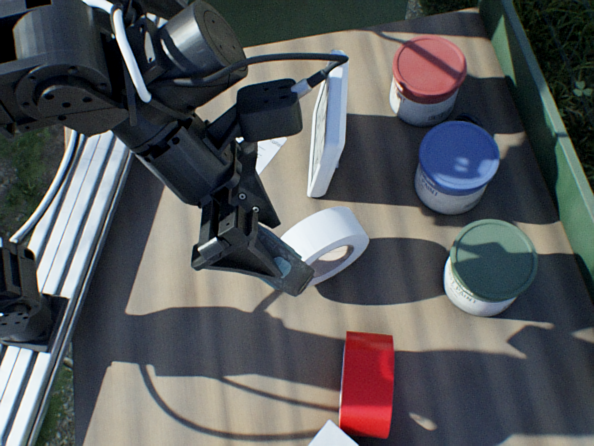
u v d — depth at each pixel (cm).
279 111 47.9
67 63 40.1
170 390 79.5
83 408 79.2
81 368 81.3
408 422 76.4
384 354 69.3
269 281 56.7
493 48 97.9
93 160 89.2
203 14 45.2
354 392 67.8
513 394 77.1
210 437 77.0
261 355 80.7
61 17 41.7
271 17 142.2
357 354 69.4
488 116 93.4
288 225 87.9
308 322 82.2
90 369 81.2
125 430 77.9
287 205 89.2
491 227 77.5
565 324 80.2
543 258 84.0
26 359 78.0
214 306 83.7
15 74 39.9
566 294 81.8
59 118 43.4
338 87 79.7
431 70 87.6
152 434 77.5
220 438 76.9
